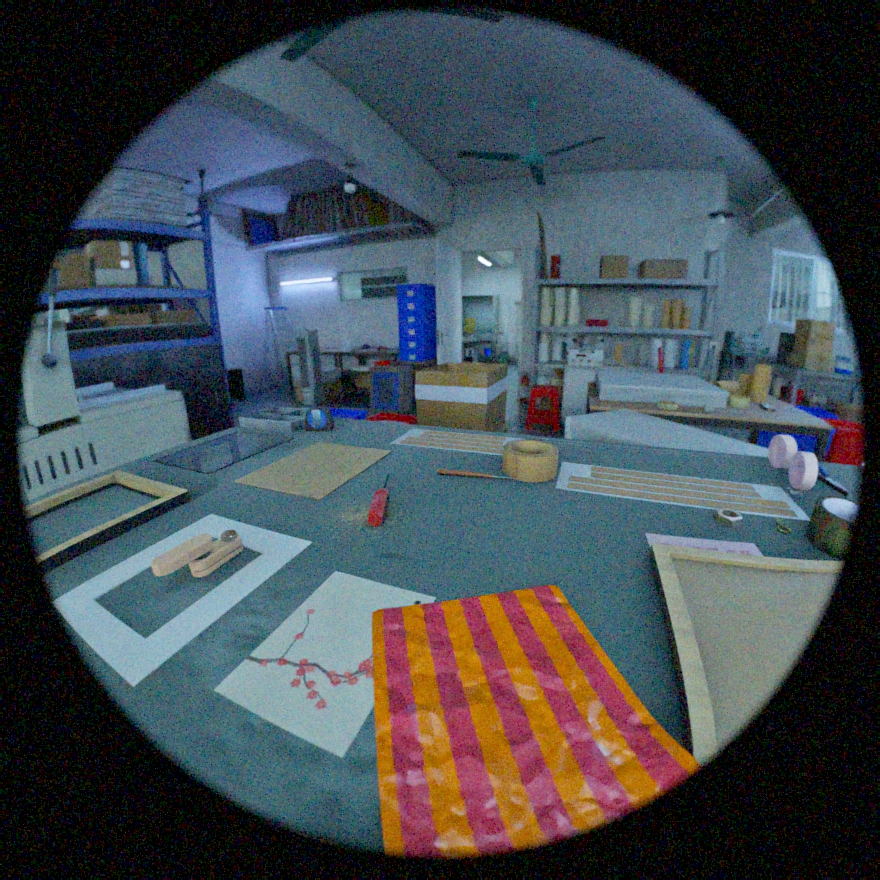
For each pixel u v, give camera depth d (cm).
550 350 482.3
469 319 1082.5
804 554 41.0
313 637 33.0
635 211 442.5
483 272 1039.1
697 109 264.3
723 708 22.4
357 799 19.7
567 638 32.4
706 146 337.1
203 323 257.3
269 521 53.7
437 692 27.6
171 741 21.6
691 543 46.0
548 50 219.9
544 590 38.8
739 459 74.6
